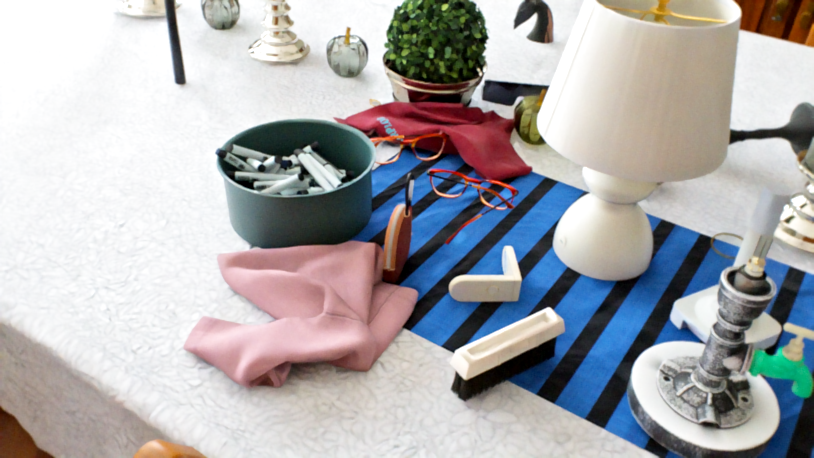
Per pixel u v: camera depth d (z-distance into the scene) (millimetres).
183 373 816
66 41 1516
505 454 752
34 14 1623
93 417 868
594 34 814
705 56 781
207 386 803
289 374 823
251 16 1672
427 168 1186
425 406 797
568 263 997
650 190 934
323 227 977
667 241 1058
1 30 1545
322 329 850
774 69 1566
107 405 826
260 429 761
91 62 1442
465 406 801
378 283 941
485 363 783
